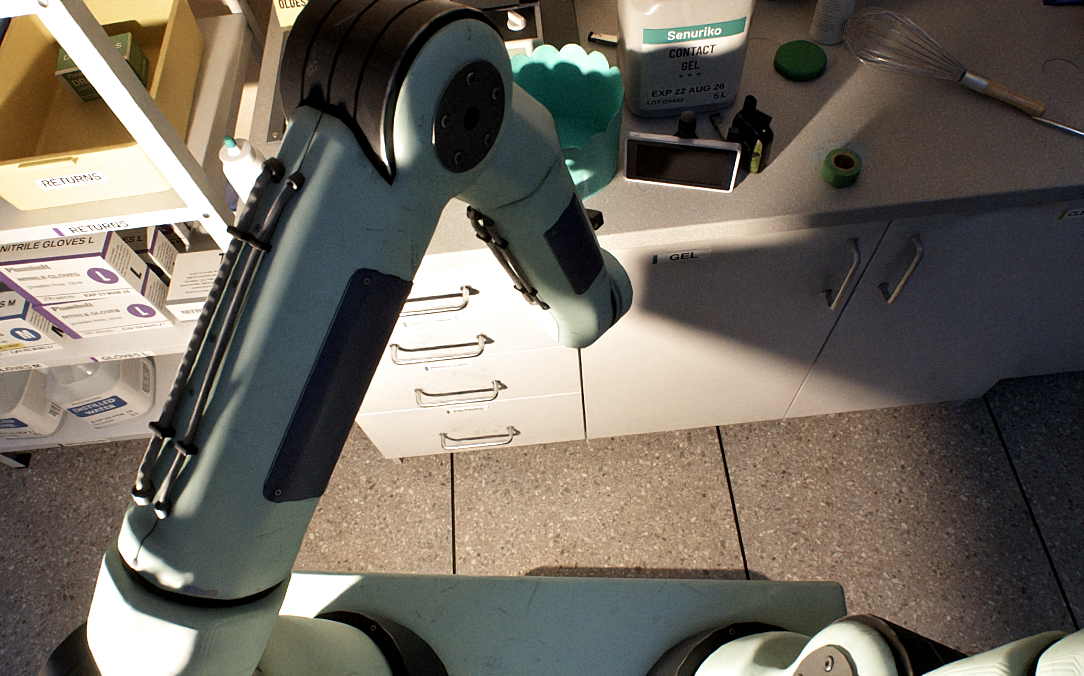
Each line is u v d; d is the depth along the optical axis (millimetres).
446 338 1222
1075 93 1012
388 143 342
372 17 340
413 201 364
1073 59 1043
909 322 1295
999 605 1520
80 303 1323
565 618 614
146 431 1755
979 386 1585
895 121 1016
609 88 978
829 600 601
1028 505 1612
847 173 947
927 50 1003
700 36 927
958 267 1143
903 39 1092
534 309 719
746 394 1524
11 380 1620
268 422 363
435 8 339
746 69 1090
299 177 348
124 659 373
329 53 344
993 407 1728
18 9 762
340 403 383
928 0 1128
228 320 355
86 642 419
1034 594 1524
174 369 1833
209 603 377
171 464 370
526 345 1264
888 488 1659
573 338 703
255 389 357
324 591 642
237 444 361
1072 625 1489
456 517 1719
